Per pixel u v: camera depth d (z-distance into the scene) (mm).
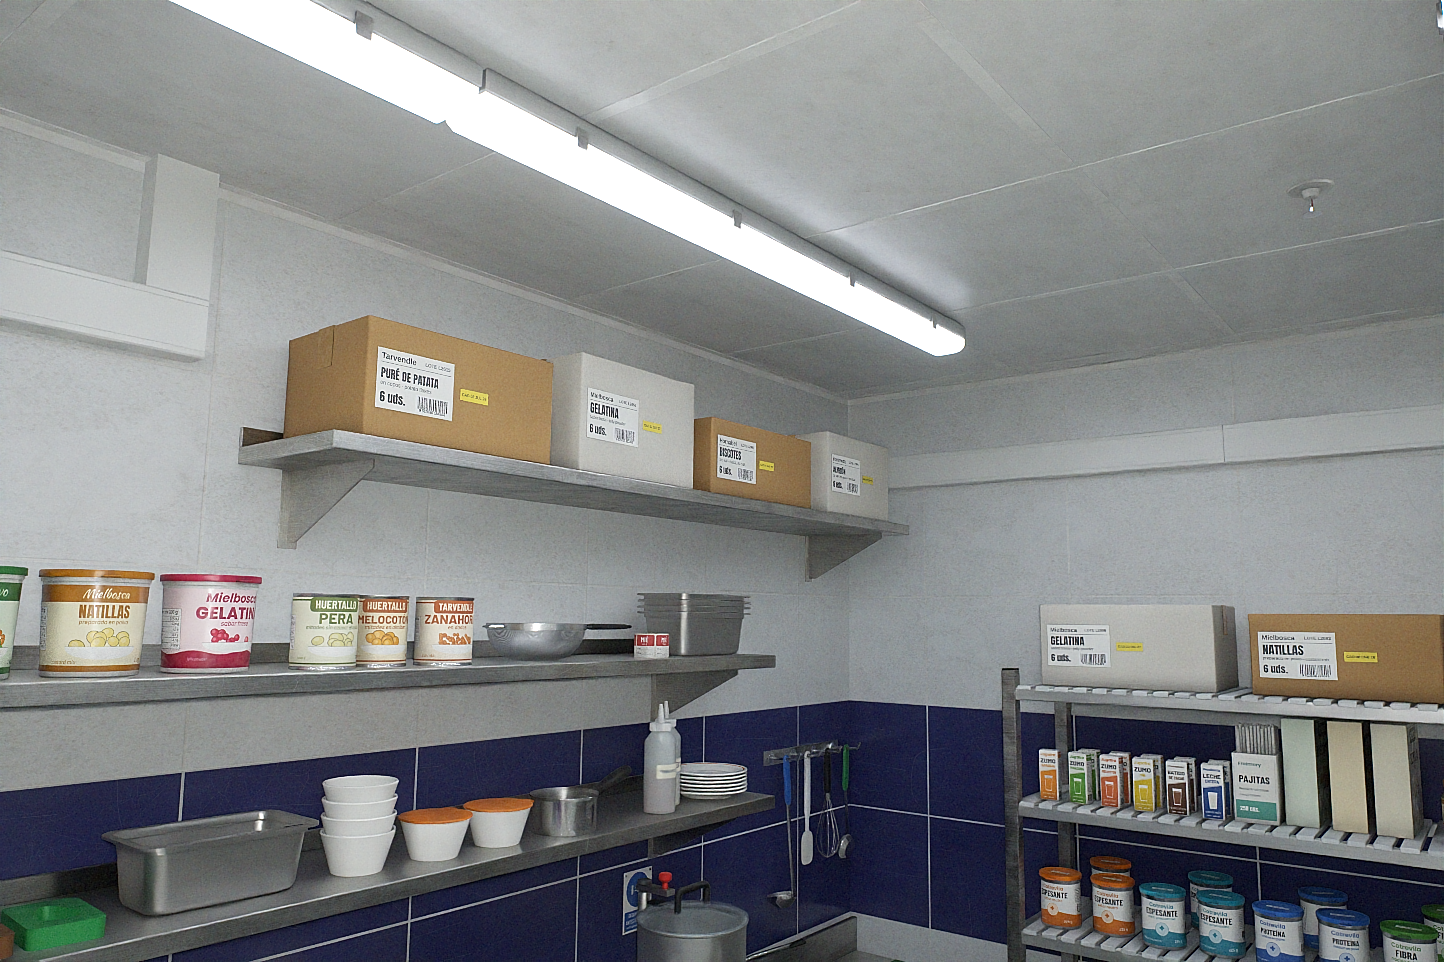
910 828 3093
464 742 2076
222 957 1663
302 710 1805
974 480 3037
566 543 2341
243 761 1715
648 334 2618
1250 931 2427
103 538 1568
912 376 3072
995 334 2609
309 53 1186
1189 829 2238
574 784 2307
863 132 1533
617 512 2482
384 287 2003
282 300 1831
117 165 1622
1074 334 2600
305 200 1809
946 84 1392
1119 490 2819
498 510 2190
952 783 3026
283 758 1771
